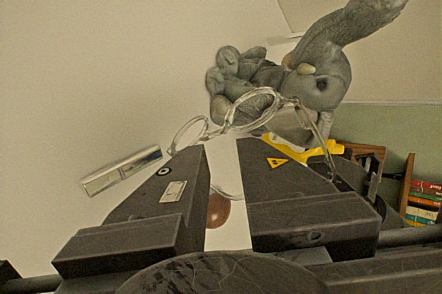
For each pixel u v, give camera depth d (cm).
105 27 24.2
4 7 18.1
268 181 8.7
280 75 33.4
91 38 23.3
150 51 28.8
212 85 35.8
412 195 101.4
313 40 24.9
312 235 5.7
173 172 10.6
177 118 33.9
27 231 21.4
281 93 30.7
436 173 114.8
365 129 139.7
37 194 21.6
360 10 20.0
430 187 99.5
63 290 5.7
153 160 29.7
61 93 21.9
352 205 5.9
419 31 49.7
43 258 22.7
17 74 19.2
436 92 68.4
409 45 54.2
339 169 23.2
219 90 36.4
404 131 127.6
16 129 19.7
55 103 21.7
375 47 58.0
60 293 5.6
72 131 23.1
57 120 22.0
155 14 28.6
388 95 77.4
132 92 27.7
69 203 23.9
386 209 23.7
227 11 39.3
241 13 42.6
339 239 5.7
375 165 27.5
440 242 6.6
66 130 22.7
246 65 37.1
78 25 22.2
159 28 29.3
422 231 6.2
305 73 26.2
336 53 25.1
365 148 102.7
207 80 36.0
